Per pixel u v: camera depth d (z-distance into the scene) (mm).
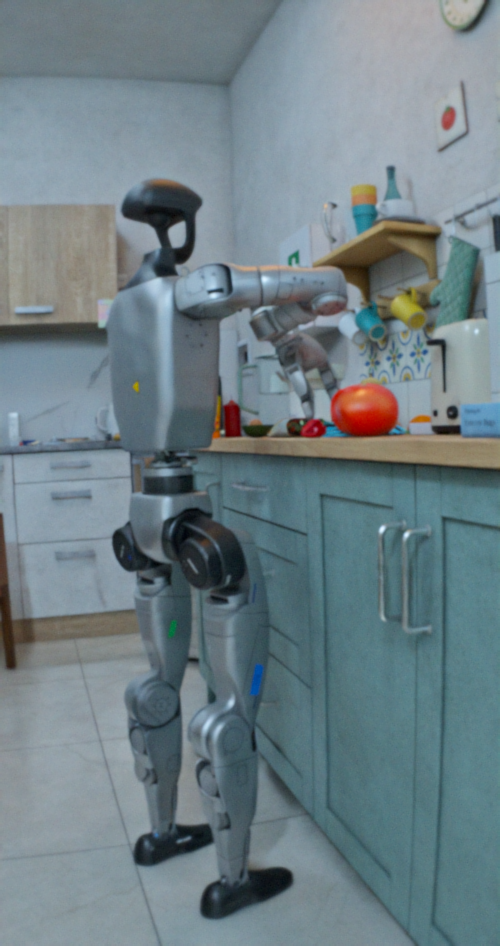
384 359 2274
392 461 974
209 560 1169
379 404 1233
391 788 1082
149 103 3603
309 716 1396
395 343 2197
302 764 1451
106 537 3175
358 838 1211
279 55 2947
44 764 1906
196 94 3673
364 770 1175
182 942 1164
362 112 2272
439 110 1823
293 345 1349
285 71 2897
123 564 1388
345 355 2577
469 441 795
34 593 3100
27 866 1400
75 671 2723
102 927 1203
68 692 2490
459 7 1658
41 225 3206
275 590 1567
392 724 1071
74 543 3135
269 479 1538
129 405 1256
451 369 1209
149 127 3617
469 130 1723
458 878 896
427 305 1983
